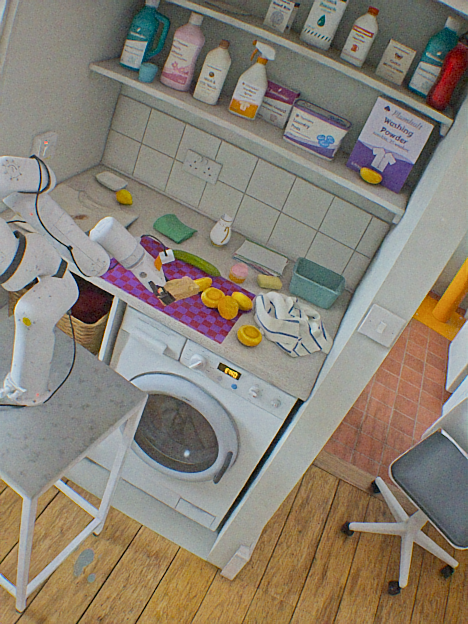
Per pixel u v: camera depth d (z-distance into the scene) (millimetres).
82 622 1679
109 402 1448
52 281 1248
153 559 1966
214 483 1855
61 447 1288
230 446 1804
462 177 1082
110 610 1751
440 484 2074
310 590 2069
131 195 2109
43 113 1674
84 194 1985
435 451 2209
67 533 1924
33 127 1665
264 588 2017
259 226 2119
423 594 2199
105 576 1846
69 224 1336
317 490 2490
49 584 1744
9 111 1505
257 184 2041
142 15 1700
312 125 1675
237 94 1736
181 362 1757
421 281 1223
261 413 1743
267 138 1693
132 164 2186
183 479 1963
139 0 1792
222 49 1672
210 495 2025
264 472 1686
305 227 2053
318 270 2003
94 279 1666
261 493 1736
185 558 2014
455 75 1405
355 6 1622
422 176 1649
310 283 1903
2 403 1319
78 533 1941
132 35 1738
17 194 1236
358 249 2018
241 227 2148
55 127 1784
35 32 1401
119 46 1862
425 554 2381
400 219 1678
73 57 1647
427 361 3640
